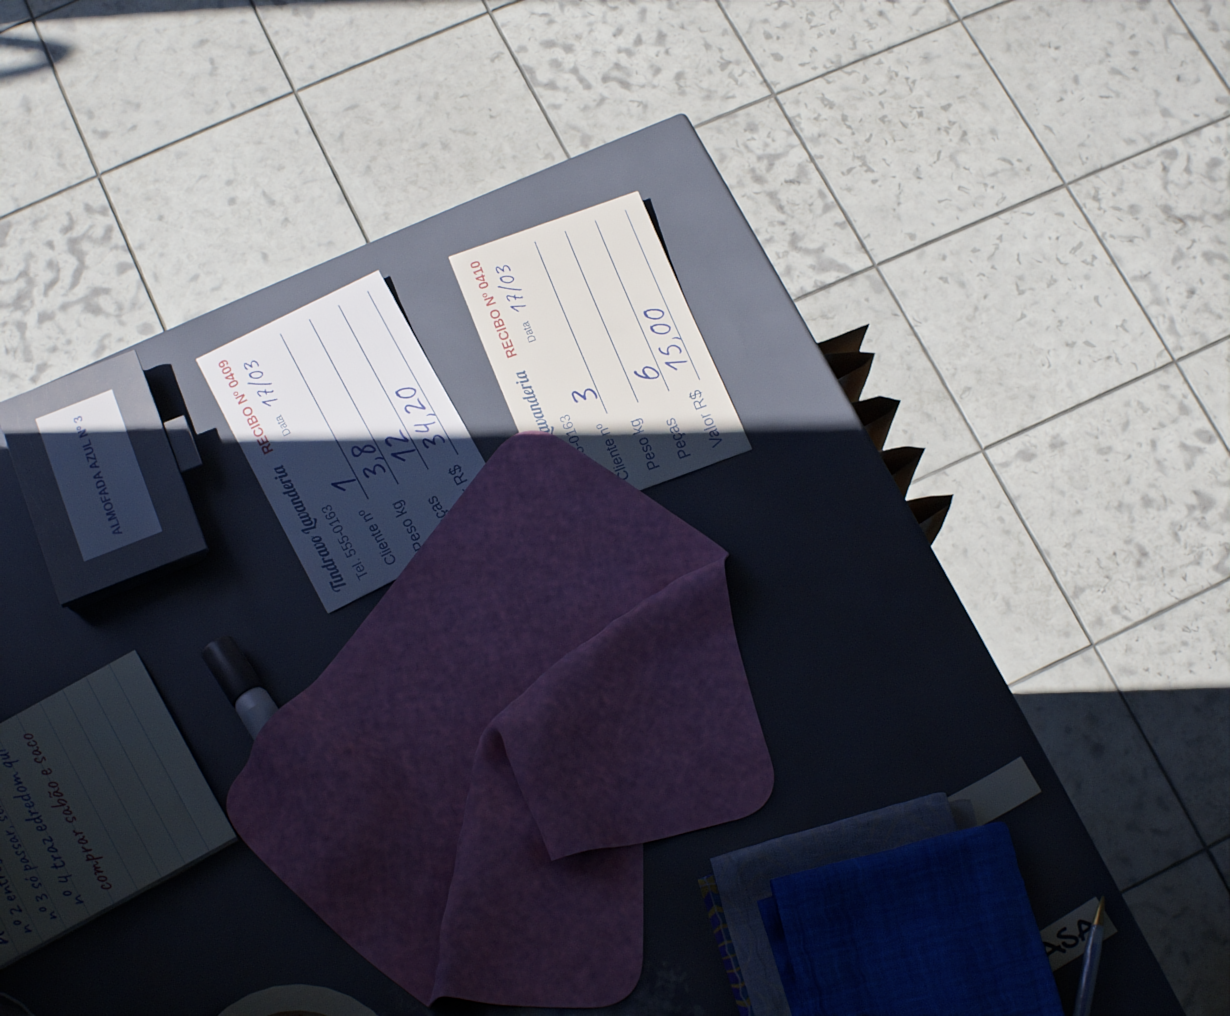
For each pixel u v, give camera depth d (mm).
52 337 2250
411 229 1283
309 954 1141
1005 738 1176
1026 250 2271
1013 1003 1114
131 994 1134
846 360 1358
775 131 2321
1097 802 2073
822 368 1251
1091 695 2109
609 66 2351
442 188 2302
